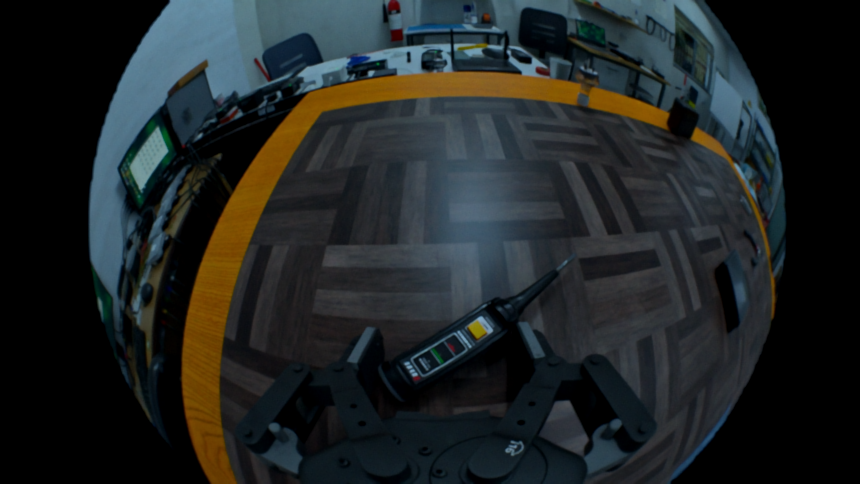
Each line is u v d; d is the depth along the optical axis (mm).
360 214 207
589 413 66
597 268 163
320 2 1387
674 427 54
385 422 63
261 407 54
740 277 88
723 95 833
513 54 802
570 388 78
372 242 189
